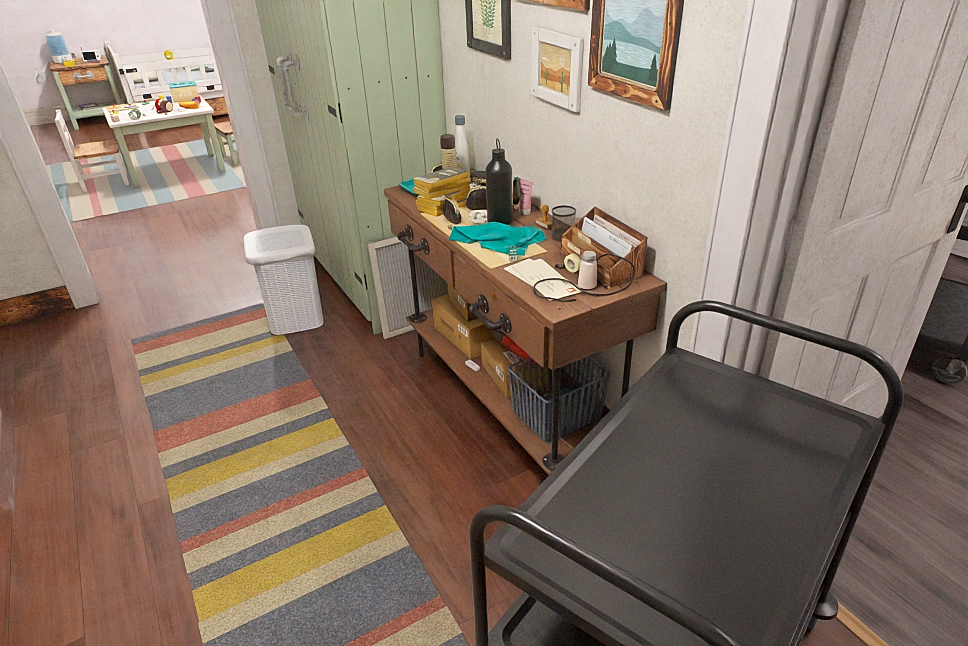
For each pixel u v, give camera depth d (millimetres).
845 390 2378
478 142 2795
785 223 1737
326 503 2420
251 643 1986
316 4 2551
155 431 2784
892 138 1788
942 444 2575
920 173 1980
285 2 2886
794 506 1351
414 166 3019
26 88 6442
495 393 2582
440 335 2931
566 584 1216
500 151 2279
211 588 2147
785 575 1221
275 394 2958
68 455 2690
